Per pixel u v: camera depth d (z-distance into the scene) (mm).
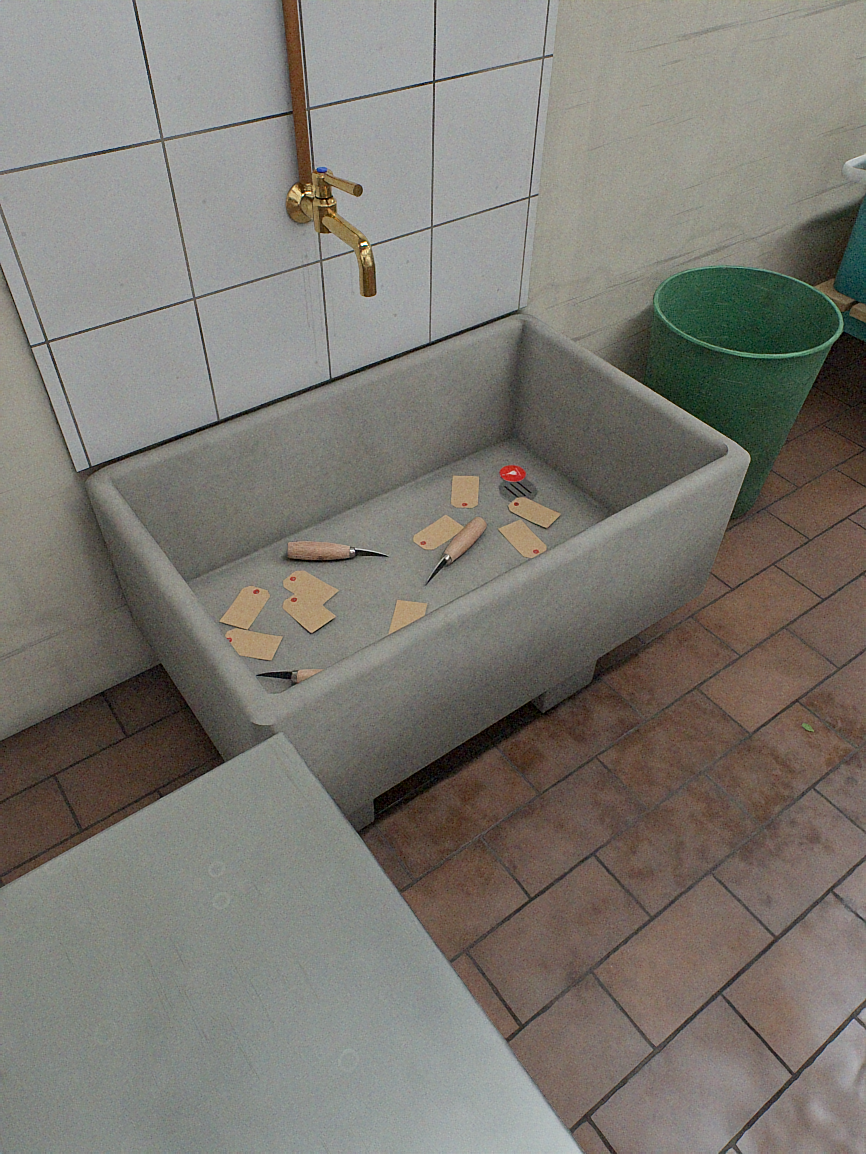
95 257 1054
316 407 1366
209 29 982
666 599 1388
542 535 1521
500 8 1183
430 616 1035
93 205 1018
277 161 1120
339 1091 383
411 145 1225
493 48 1213
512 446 1702
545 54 1270
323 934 430
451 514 1557
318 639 1346
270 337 1273
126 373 1170
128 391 1187
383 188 1239
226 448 1307
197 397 1259
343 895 444
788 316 1751
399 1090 383
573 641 1271
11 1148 368
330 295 1293
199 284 1156
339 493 1517
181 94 1004
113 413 1194
